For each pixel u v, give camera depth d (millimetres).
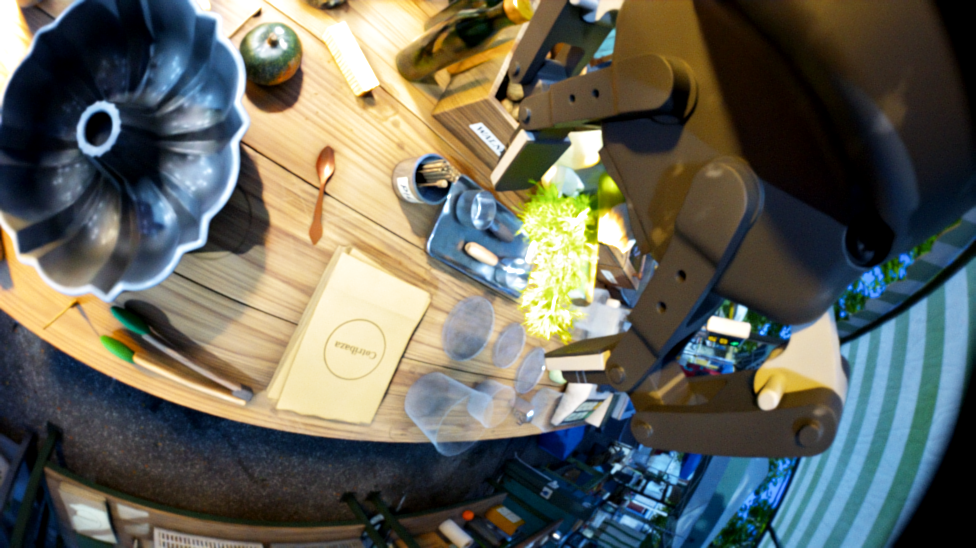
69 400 470
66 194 149
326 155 340
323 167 342
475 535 1541
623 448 4969
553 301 123
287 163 315
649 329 59
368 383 371
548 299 122
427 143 430
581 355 91
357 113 360
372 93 369
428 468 1691
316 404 327
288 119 309
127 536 355
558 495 1807
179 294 249
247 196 291
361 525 1103
